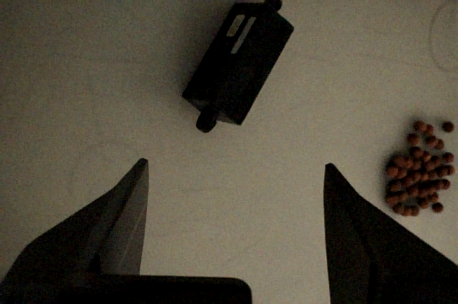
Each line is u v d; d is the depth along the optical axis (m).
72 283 0.154
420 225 0.606
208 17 0.433
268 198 0.492
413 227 0.601
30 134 0.377
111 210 0.191
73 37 0.382
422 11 0.555
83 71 0.389
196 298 0.152
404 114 0.565
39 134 0.380
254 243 0.491
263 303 0.508
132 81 0.409
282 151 0.491
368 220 0.188
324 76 0.503
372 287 0.169
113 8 0.393
